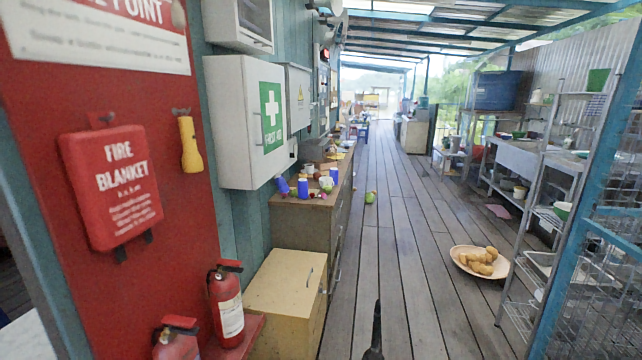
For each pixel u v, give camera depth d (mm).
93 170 525
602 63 2798
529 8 3470
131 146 606
